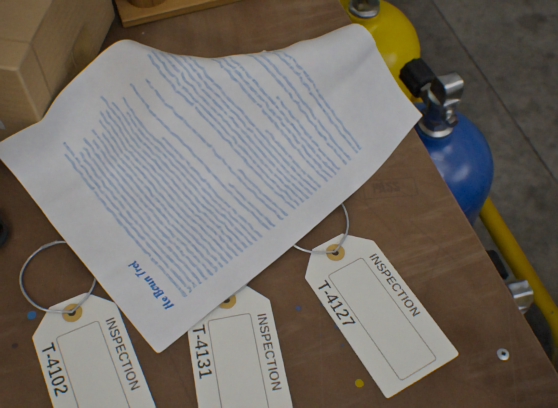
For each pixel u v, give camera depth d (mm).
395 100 545
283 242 491
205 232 494
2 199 514
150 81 497
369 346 452
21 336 456
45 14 483
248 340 454
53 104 510
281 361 447
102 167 524
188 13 620
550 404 434
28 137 508
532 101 1720
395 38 946
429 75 805
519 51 1812
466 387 439
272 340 454
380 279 478
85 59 561
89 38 562
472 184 838
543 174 1602
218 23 613
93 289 475
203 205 510
